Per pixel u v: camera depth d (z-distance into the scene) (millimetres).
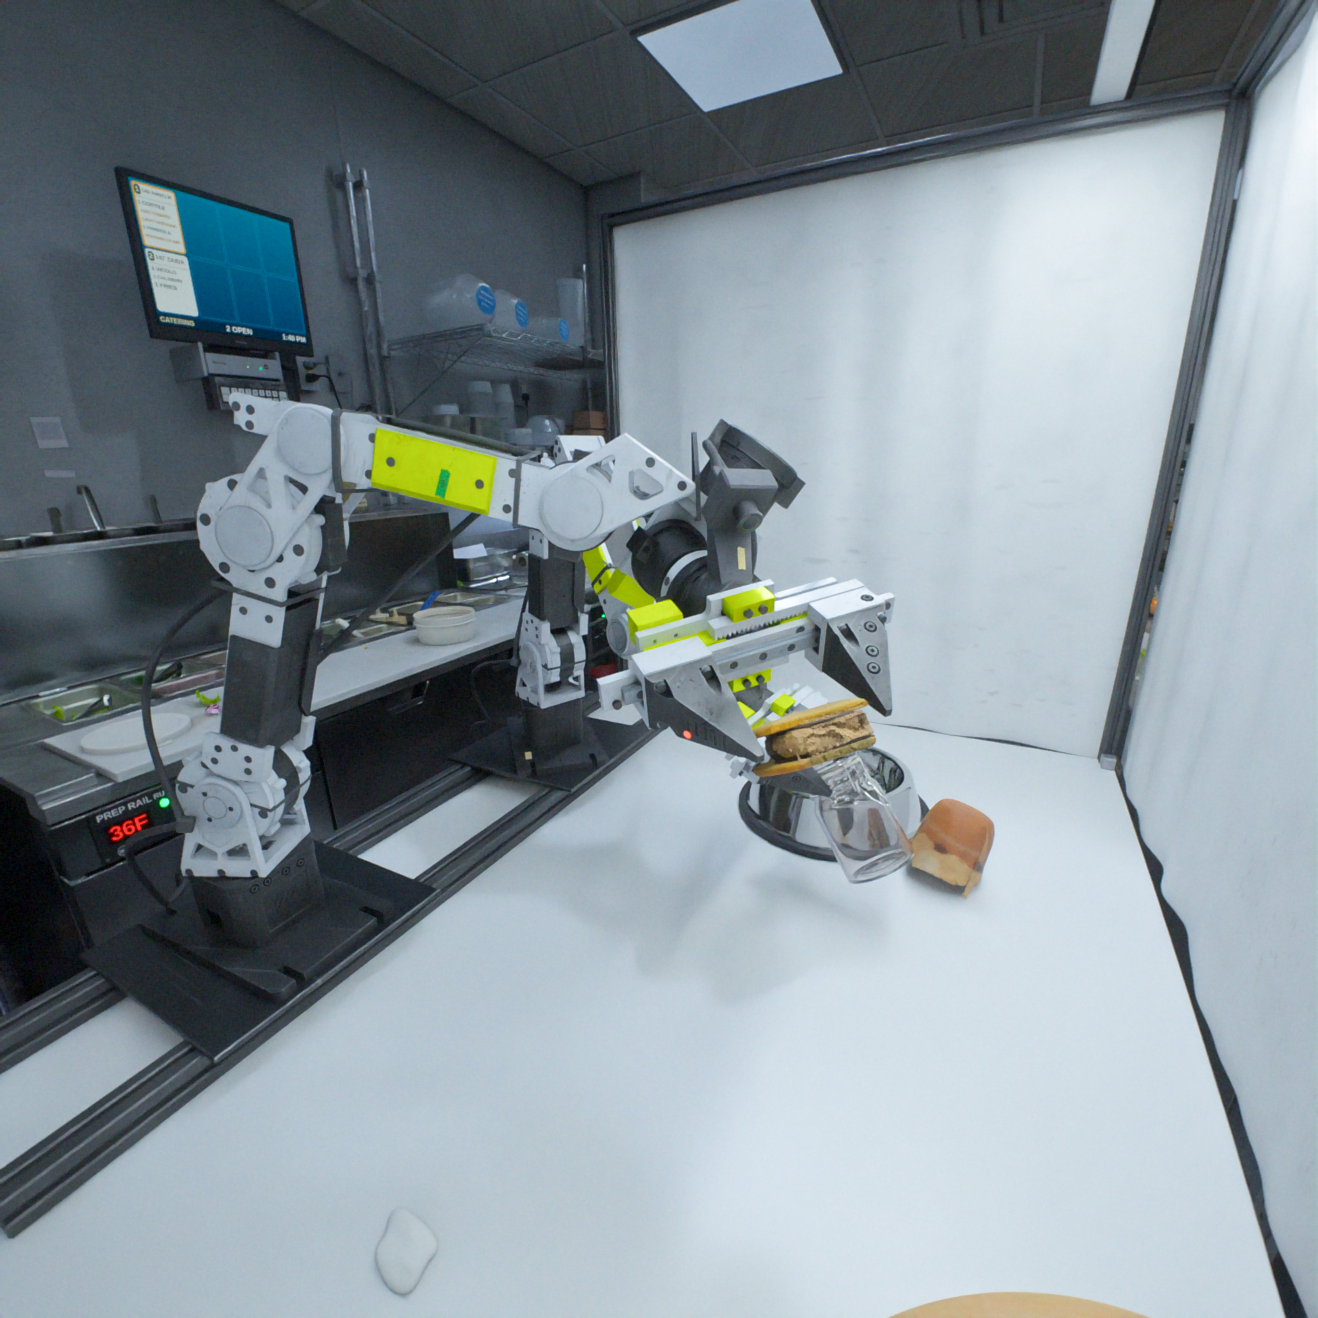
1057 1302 185
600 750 931
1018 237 828
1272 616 520
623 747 963
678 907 667
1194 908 598
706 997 553
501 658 1835
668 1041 511
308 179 2036
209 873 543
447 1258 369
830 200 921
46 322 1530
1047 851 742
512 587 2389
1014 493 925
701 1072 483
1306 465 489
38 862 1009
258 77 1853
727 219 998
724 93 2413
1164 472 810
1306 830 410
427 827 830
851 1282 352
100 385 1647
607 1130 442
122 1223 387
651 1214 390
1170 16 1945
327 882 645
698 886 700
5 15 1364
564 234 3180
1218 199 706
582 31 2062
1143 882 680
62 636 1393
